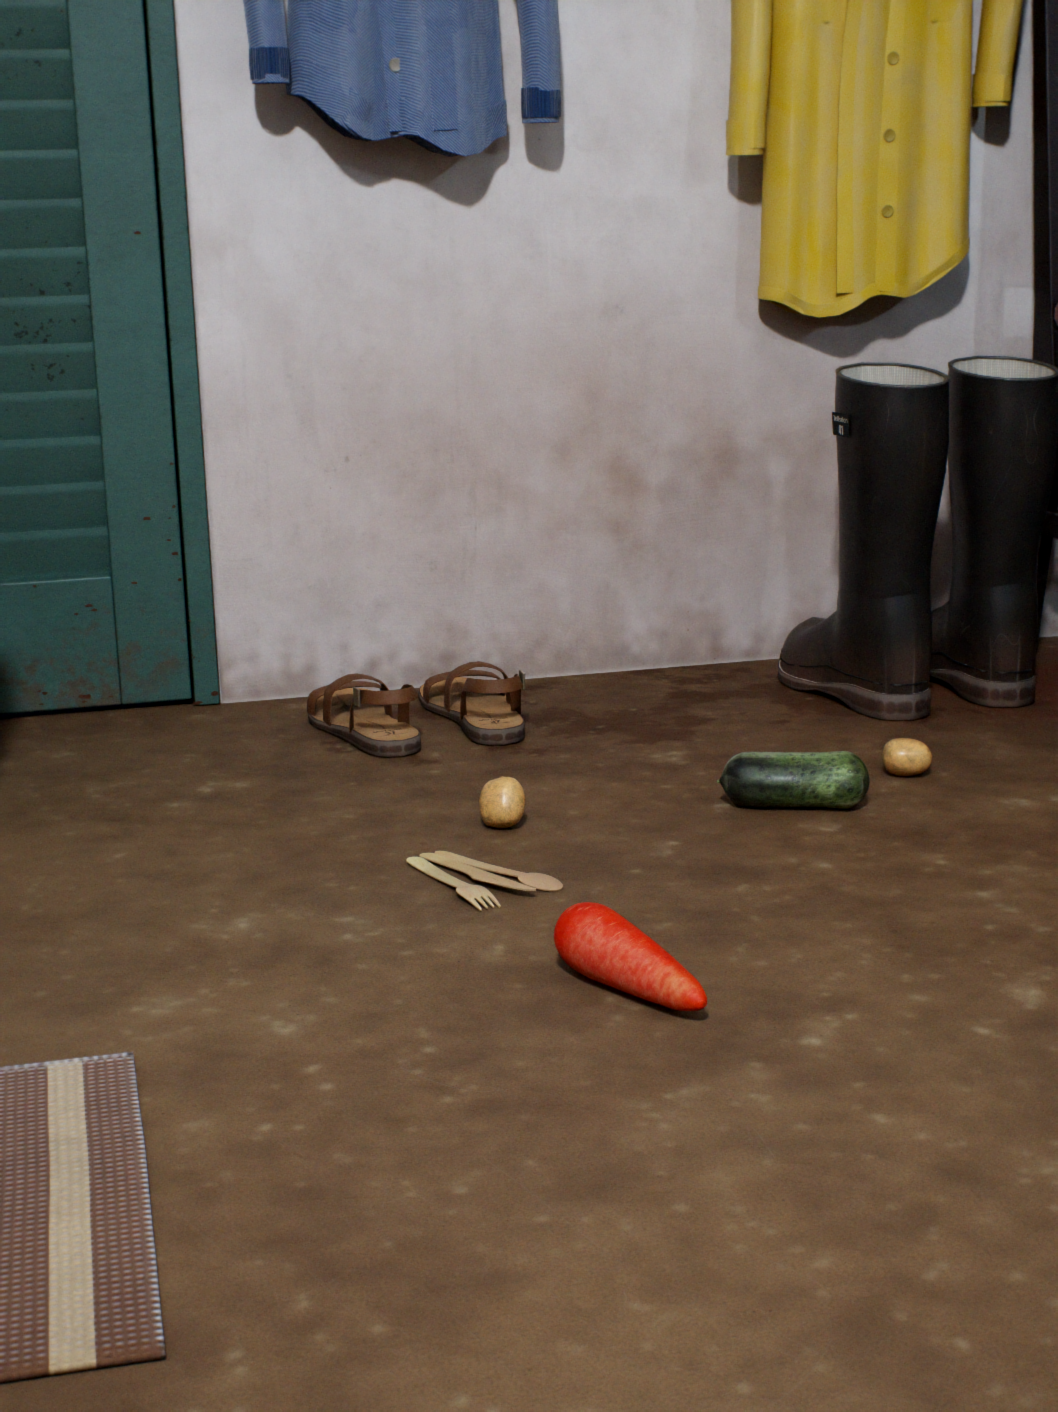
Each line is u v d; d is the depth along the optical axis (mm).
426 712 2391
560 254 2428
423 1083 1383
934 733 2237
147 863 1866
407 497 2455
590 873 1804
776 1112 1325
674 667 2585
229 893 1778
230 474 2399
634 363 2481
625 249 2445
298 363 2387
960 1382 1020
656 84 2407
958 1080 1365
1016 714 2308
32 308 2308
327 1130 1317
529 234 2414
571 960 1547
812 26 2356
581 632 2548
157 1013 1516
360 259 2375
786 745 2205
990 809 1958
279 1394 1025
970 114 2436
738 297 2492
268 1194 1234
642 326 2473
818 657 2402
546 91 2284
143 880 1819
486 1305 1103
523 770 2136
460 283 2409
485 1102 1351
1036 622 2332
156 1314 1092
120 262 2313
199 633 2429
